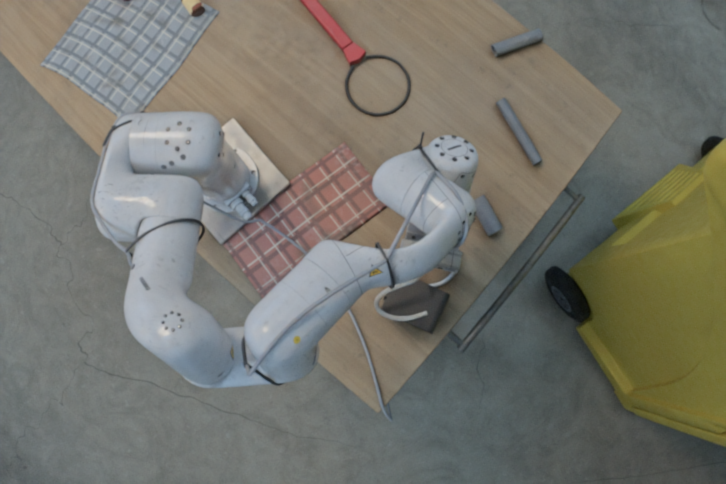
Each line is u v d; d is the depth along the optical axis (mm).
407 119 1166
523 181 1154
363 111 1162
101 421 1904
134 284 720
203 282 1954
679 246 1052
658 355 1451
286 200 1147
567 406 1910
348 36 1185
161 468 1889
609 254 1481
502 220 1146
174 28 1187
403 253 734
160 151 827
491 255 1139
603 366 1854
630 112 2013
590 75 2026
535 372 1922
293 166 1157
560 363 1925
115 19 1191
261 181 1136
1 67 2040
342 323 1127
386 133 1164
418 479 1887
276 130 1165
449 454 1895
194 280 1954
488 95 1172
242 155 1131
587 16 2051
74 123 1169
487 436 1901
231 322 1940
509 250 1140
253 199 1100
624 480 1880
